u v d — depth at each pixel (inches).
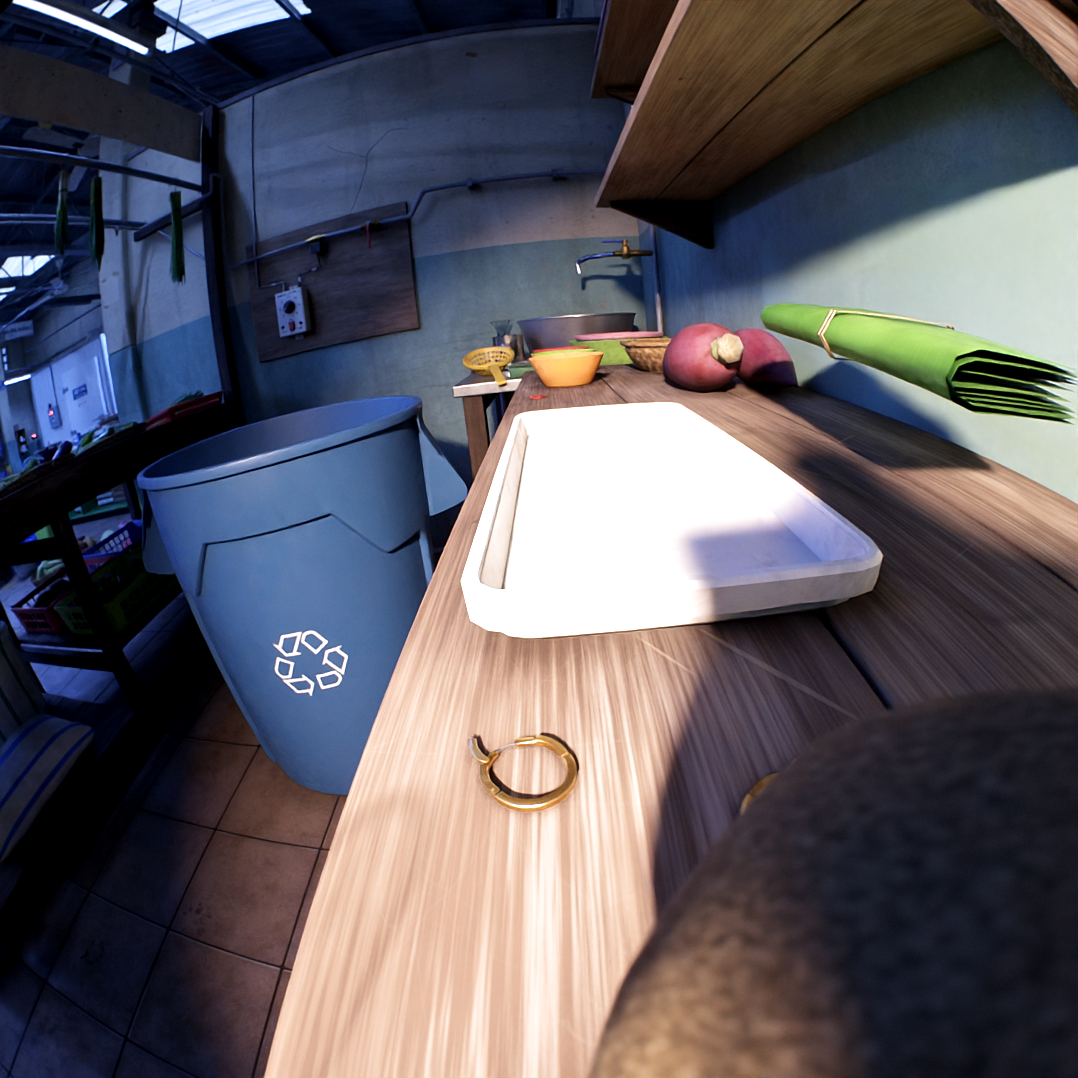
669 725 4.94
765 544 8.19
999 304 10.47
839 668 5.28
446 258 68.09
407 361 74.81
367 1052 2.02
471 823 4.04
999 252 9.58
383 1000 2.44
